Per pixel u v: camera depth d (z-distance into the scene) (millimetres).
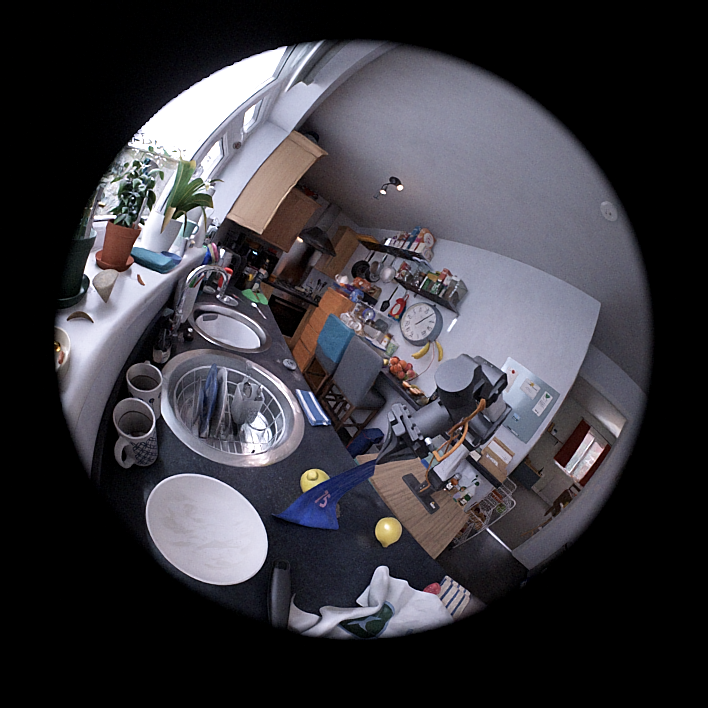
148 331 325
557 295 1014
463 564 759
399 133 805
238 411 526
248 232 2378
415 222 1999
